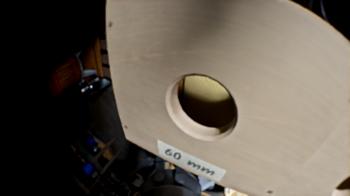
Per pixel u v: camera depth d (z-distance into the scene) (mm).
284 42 57
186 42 84
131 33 92
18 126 1805
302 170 107
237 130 115
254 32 62
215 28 70
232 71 86
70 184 4878
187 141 153
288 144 100
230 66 84
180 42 85
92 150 4729
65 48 1363
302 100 73
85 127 3382
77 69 930
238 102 99
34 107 2471
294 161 106
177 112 143
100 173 2489
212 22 68
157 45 93
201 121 307
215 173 170
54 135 3512
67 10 399
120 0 69
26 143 2365
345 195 97
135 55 106
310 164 99
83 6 429
